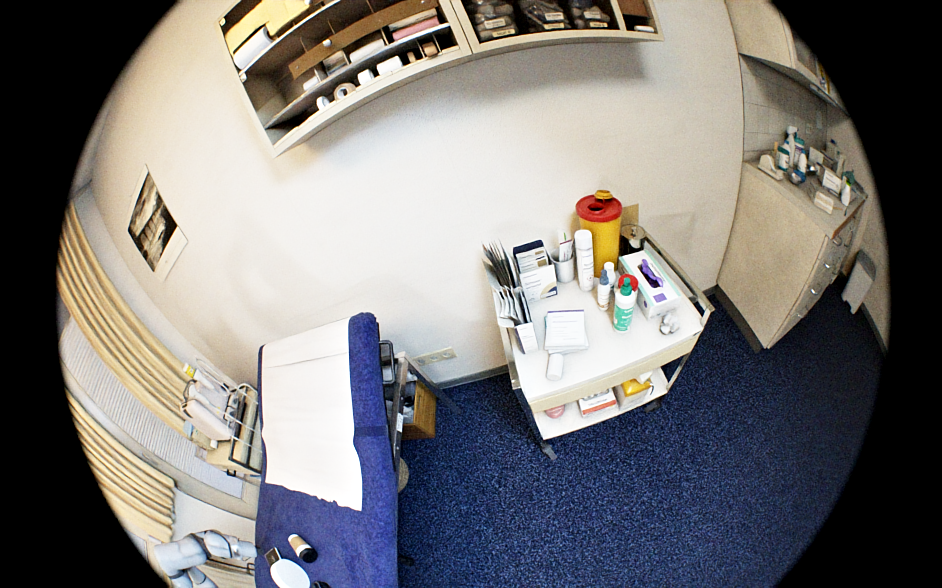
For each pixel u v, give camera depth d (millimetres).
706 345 1081
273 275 885
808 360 595
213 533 223
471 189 780
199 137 434
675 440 864
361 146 641
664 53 435
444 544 878
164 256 657
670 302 622
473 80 553
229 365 1278
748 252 834
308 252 847
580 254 733
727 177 735
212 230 685
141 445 412
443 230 866
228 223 690
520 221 870
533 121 645
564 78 550
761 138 548
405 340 1217
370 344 772
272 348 886
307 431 691
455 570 765
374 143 643
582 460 998
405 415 1202
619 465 912
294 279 914
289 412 749
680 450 820
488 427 1273
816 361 541
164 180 454
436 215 827
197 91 313
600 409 911
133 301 626
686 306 645
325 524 520
